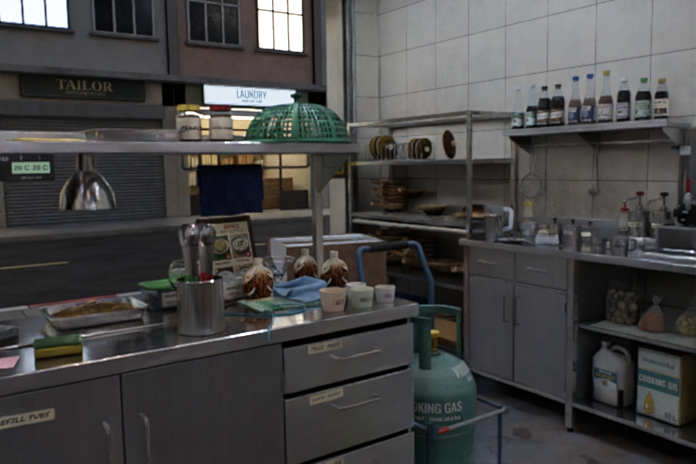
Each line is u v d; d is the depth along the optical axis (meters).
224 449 1.610
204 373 1.564
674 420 2.705
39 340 1.452
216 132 1.921
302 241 4.179
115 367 1.428
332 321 1.756
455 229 3.728
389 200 4.532
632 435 2.975
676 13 2.993
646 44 3.122
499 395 3.515
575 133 3.422
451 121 4.205
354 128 4.650
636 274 3.230
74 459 1.403
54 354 1.428
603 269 3.085
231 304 1.951
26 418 1.342
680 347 2.592
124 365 1.439
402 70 4.620
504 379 3.331
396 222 4.504
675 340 2.677
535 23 3.646
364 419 1.860
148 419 1.492
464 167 4.183
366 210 4.878
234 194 2.110
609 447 2.854
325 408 1.778
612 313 2.996
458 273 4.141
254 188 2.153
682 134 2.694
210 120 1.927
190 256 1.588
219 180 2.077
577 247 3.038
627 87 3.218
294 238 4.010
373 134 4.865
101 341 1.556
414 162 3.976
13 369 1.348
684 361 2.675
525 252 3.117
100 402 1.427
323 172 2.262
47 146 1.572
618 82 3.256
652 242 2.990
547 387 3.108
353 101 4.632
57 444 1.381
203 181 2.038
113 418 1.446
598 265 3.059
